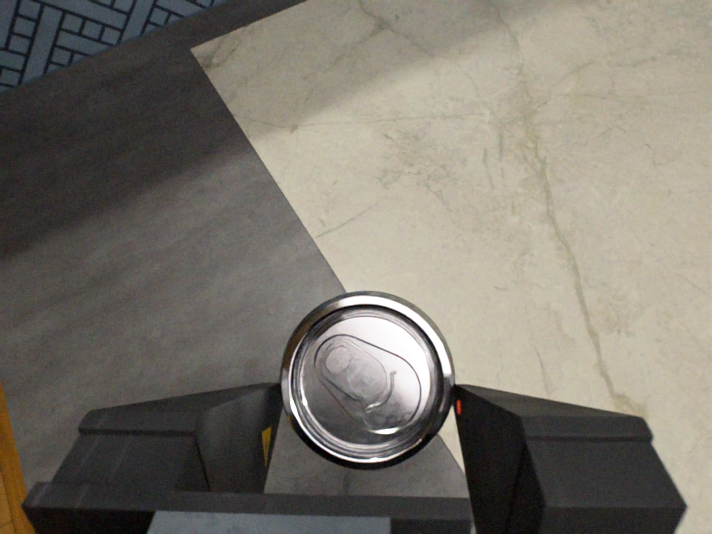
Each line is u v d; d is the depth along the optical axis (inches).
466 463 6.50
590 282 16.24
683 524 12.82
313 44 22.68
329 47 22.51
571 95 20.20
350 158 19.35
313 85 21.41
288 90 21.36
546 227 17.33
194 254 17.85
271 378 15.51
